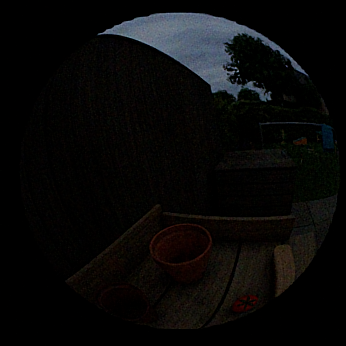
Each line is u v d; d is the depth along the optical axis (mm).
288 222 313
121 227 475
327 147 1322
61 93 260
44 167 244
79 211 340
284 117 6021
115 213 459
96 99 397
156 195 668
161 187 715
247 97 32744
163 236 353
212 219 418
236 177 1187
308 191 1750
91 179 391
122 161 505
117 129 482
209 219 422
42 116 215
